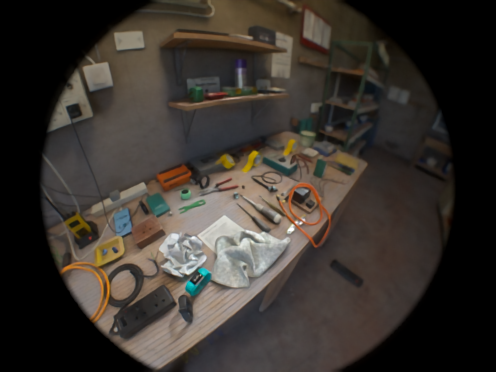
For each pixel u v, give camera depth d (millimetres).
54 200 442
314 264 1282
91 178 534
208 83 646
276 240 486
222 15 550
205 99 609
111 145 544
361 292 1029
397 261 1196
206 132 847
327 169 841
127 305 303
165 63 534
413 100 2472
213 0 486
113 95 464
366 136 2658
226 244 456
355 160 927
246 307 1013
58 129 374
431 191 2094
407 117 2721
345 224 1629
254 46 596
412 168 2768
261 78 845
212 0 484
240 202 631
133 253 427
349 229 1570
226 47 614
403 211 1739
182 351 243
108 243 423
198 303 334
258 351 769
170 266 393
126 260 404
